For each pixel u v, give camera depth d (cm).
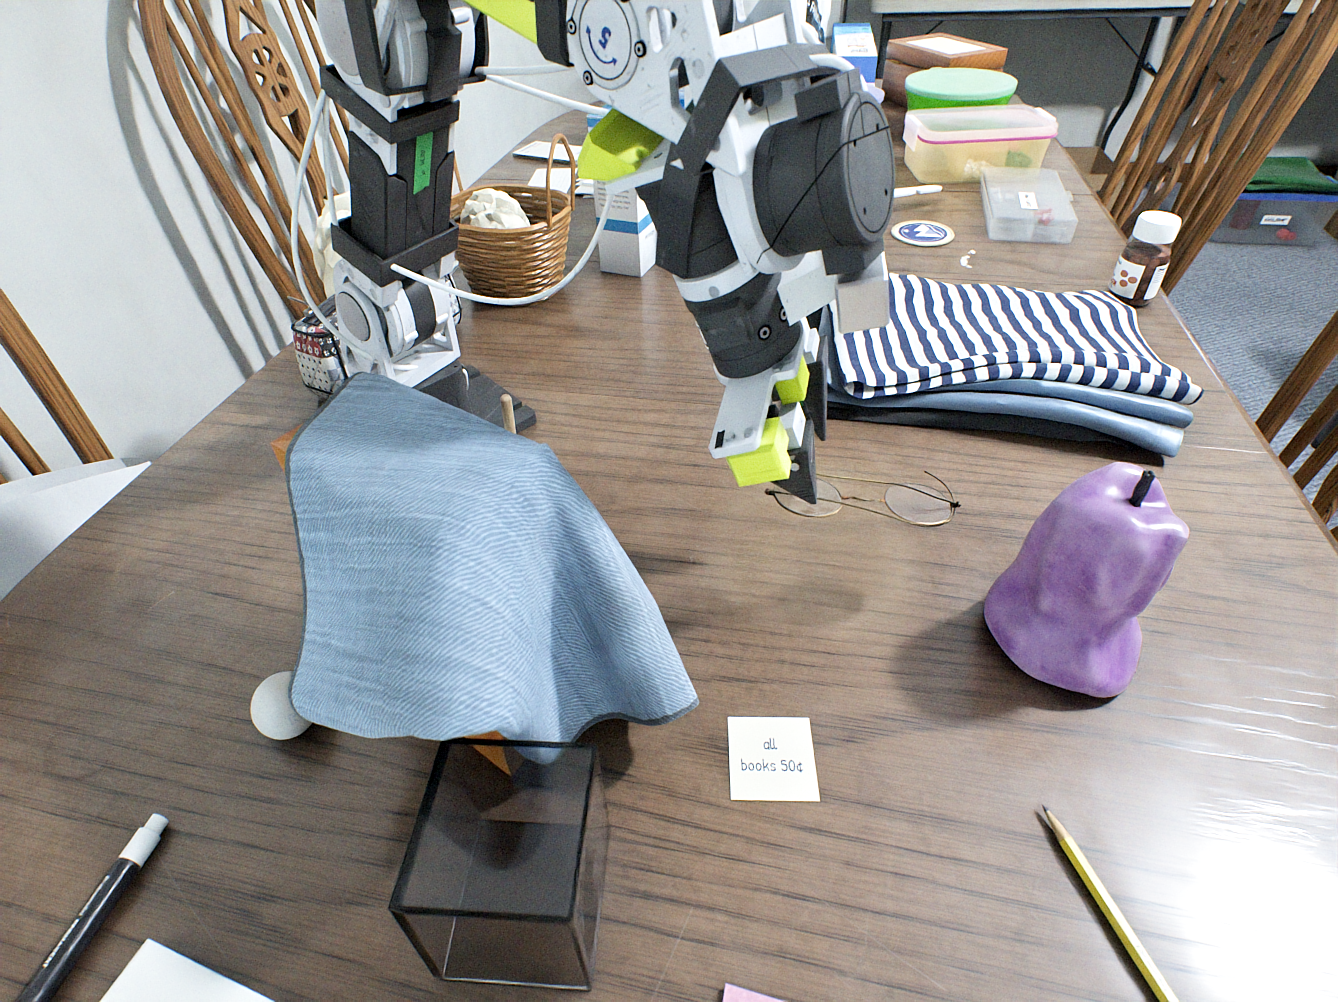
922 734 41.9
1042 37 300.5
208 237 120.0
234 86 111.6
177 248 114.4
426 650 29.0
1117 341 68.2
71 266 98.3
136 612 52.0
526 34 33.1
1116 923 33.6
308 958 34.7
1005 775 39.9
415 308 55.2
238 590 53.1
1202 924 34.0
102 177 101.3
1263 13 102.8
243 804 40.7
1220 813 37.8
